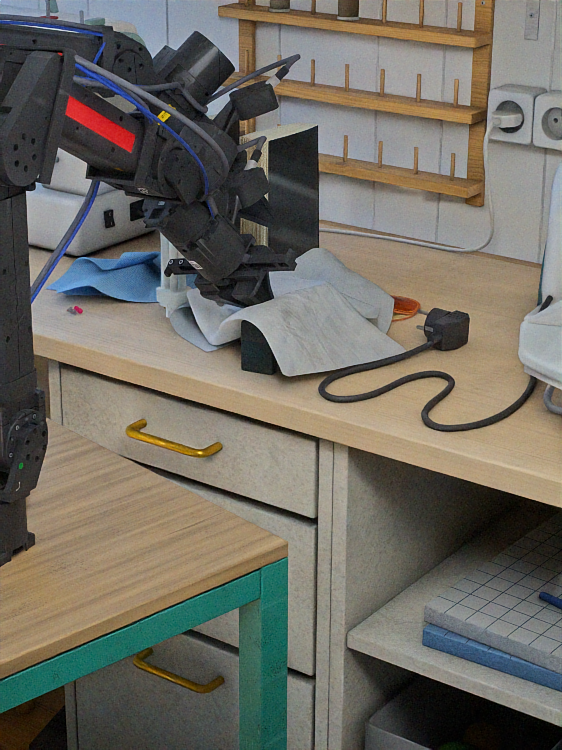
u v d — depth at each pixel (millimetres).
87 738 1991
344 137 2138
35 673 1307
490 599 1678
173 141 1542
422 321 1843
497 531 1910
